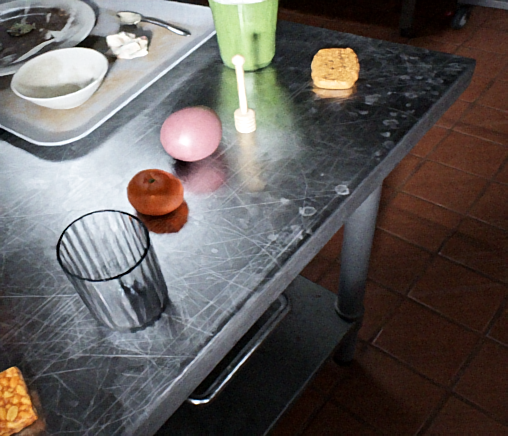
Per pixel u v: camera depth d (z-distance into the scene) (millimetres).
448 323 1165
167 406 380
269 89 613
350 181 481
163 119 611
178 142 510
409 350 1139
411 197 1447
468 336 1134
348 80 577
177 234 476
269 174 509
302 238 444
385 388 1092
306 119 559
